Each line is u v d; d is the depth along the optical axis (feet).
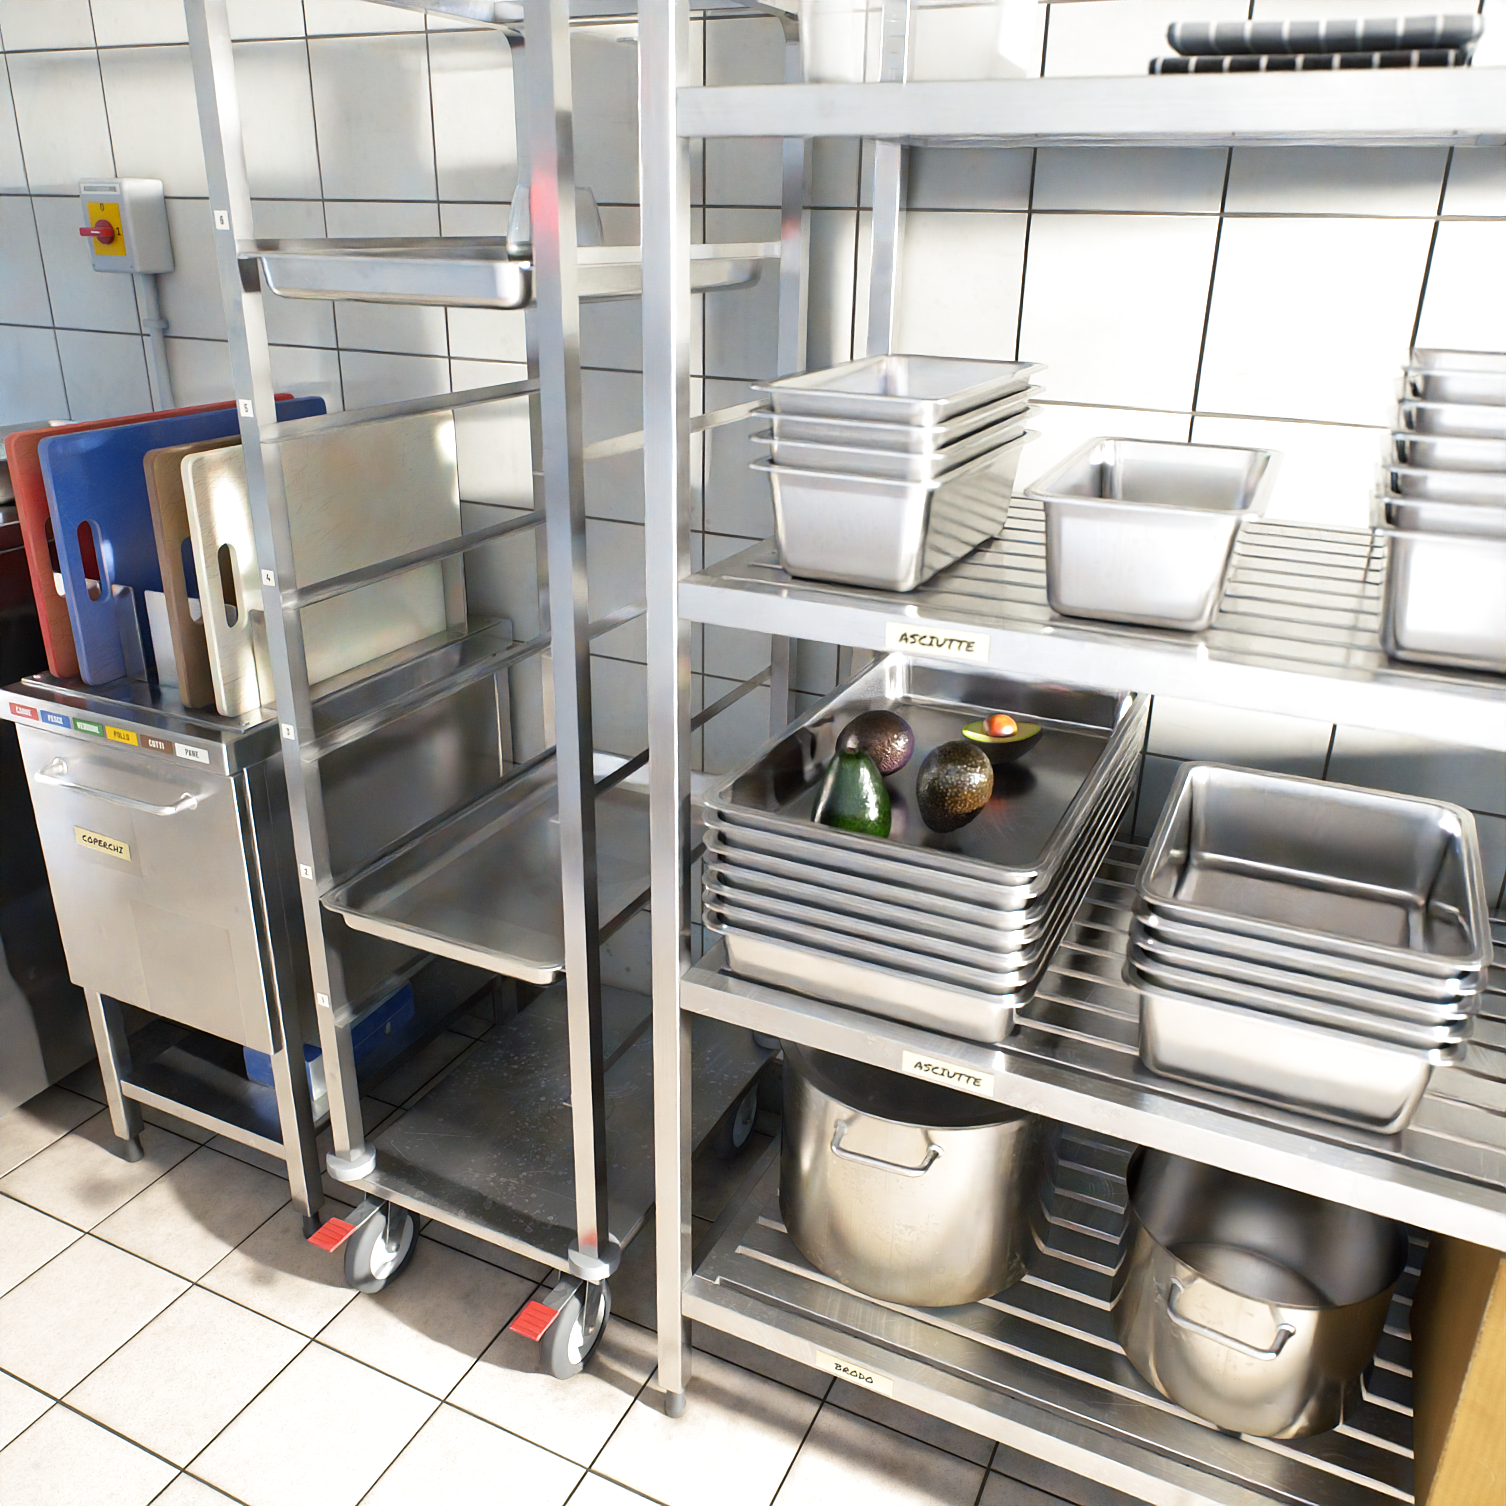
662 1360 4.805
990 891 3.553
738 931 4.004
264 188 6.024
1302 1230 4.678
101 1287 5.458
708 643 5.806
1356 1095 3.440
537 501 5.711
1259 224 4.310
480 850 5.424
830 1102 4.414
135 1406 4.922
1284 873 4.245
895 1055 3.869
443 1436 4.824
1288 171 4.223
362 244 4.398
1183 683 3.117
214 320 6.428
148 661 5.385
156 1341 5.204
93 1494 4.584
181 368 6.632
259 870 4.995
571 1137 5.527
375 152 5.699
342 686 5.236
